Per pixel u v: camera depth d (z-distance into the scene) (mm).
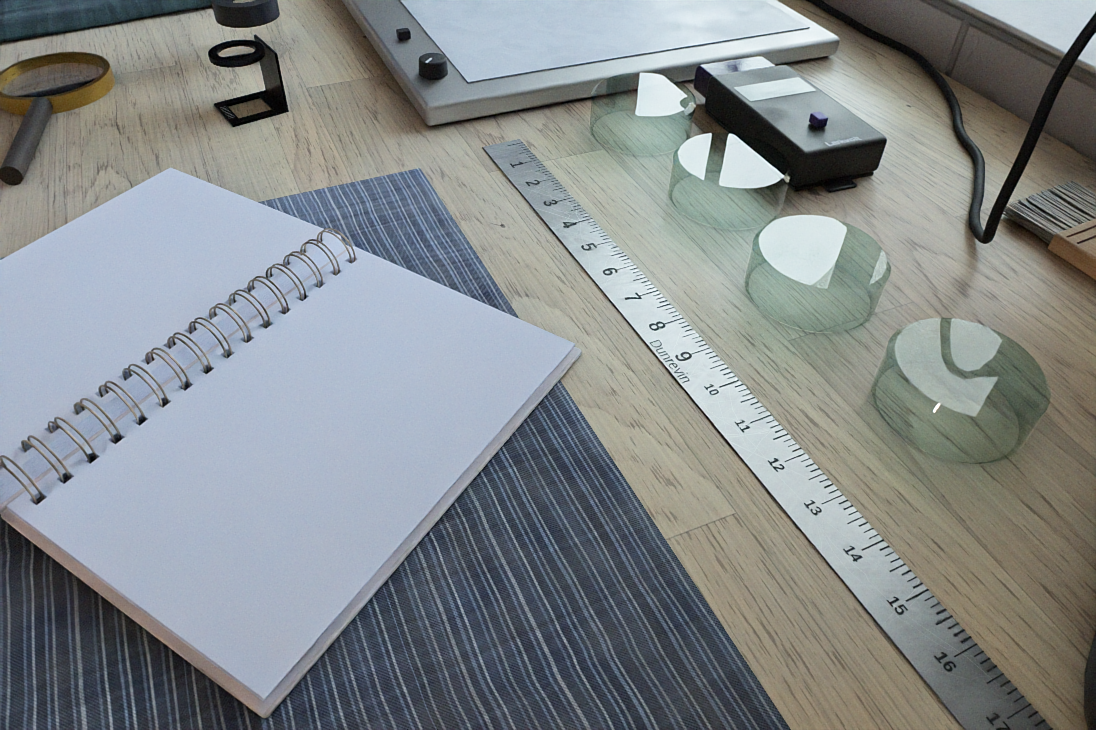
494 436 355
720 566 320
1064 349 418
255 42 566
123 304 405
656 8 696
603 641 295
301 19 710
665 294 443
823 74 653
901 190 527
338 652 290
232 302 412
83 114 577
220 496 327
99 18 691
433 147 552
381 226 482
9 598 301
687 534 331
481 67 601
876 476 355
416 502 329
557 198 508
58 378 366
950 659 292
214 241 445
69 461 336
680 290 446
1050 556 326
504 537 327
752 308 436
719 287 448
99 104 589
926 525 336
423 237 474
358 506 326
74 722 269
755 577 317
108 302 406
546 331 405
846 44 699
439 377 379
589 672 287
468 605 304
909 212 508
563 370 393
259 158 537
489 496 341
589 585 312
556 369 393
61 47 661
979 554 326
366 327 402
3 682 278
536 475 350
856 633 300
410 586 310
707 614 304
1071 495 349
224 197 478
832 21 737
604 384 392
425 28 652
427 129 570
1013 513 342
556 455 358
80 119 572
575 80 592
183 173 498
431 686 282
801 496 345
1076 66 580
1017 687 286
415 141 557
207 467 337
